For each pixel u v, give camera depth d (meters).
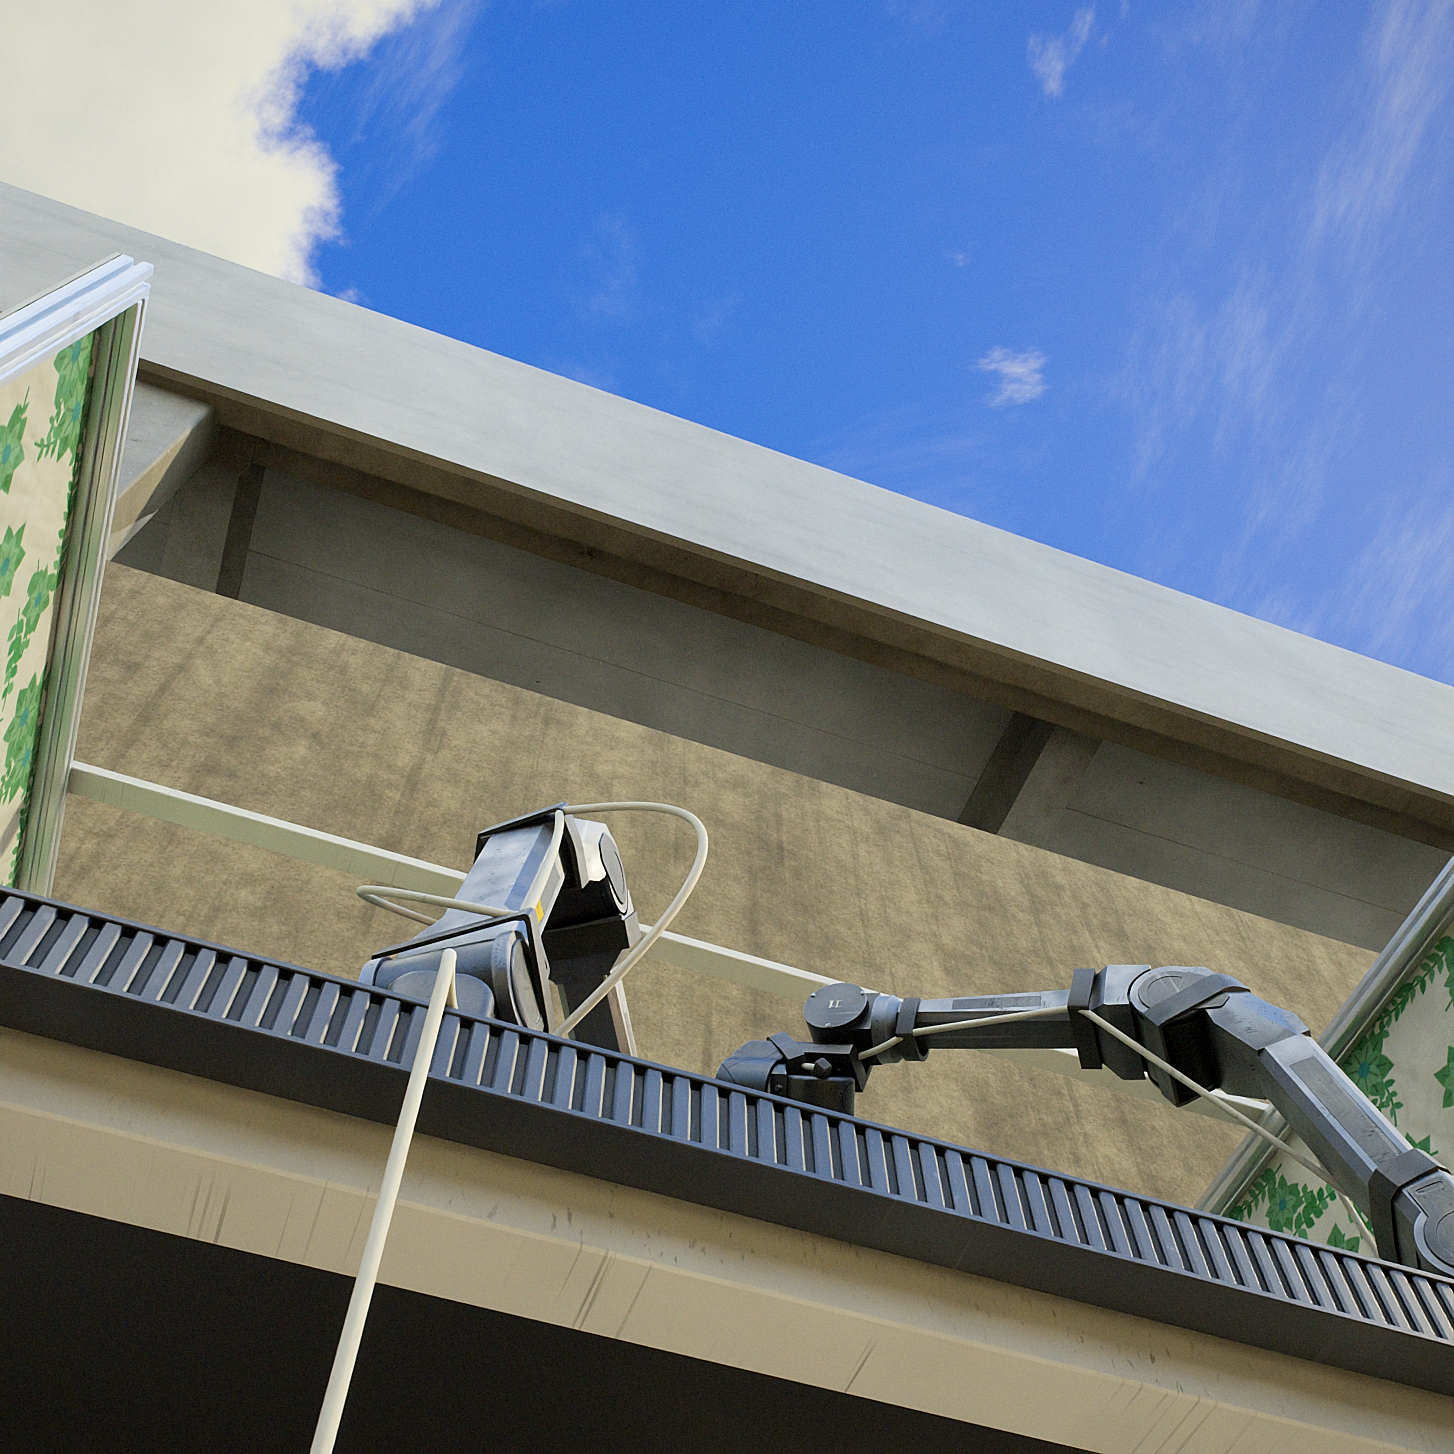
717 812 2.959
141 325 1.374
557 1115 0.570
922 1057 1.193
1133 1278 0.617
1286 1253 0.655
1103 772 5.619
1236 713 4.491
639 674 5.392
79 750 2.412
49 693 1.547
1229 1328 0.633
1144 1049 1.074
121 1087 0.558
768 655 5.368
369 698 2.866
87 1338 0.670
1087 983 1.129
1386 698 5.191
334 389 4.163
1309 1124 0.985
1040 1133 2.434
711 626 5.309
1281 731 4.494
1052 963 2.912
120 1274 0.648
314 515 5.096
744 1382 0.685
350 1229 0.565
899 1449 0.710
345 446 3.984
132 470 3.420
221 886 2.249
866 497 5.071
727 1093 0.618
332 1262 0.574
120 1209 0.560
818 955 2.651
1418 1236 0.857
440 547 5.156
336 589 5.236
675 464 4.653
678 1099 0.601
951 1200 0.611
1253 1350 0.653
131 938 0.577
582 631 5.319
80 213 4.721
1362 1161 0.932
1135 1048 1.077
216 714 2.638
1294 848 5.795
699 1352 0.601
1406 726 4.989
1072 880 3.244
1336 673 5.240
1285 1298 0.627
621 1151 0.580
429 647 5.352
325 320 4.661
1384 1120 0.956
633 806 0.905
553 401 4.768
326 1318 0.663
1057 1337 0.618
